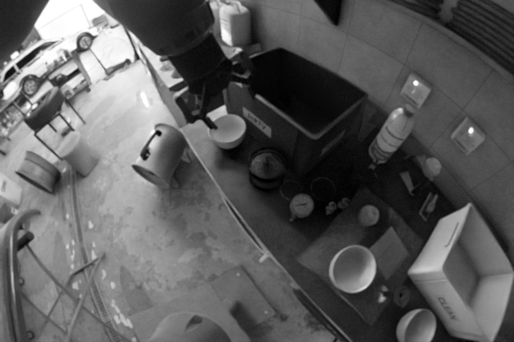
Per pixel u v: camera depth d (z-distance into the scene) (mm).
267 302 1035
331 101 645
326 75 591
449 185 465
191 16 169
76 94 2463
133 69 2897
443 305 246
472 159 362
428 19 181
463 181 416
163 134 1380
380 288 362
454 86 337
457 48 272
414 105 504
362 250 387
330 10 505
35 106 1326
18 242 464
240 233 1338
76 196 1581
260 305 1023
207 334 329
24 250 1023
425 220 455
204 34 214
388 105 605
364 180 562
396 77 513
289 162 562
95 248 1199
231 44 989
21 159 1829
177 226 1365
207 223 1383
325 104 678
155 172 1229
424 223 453
